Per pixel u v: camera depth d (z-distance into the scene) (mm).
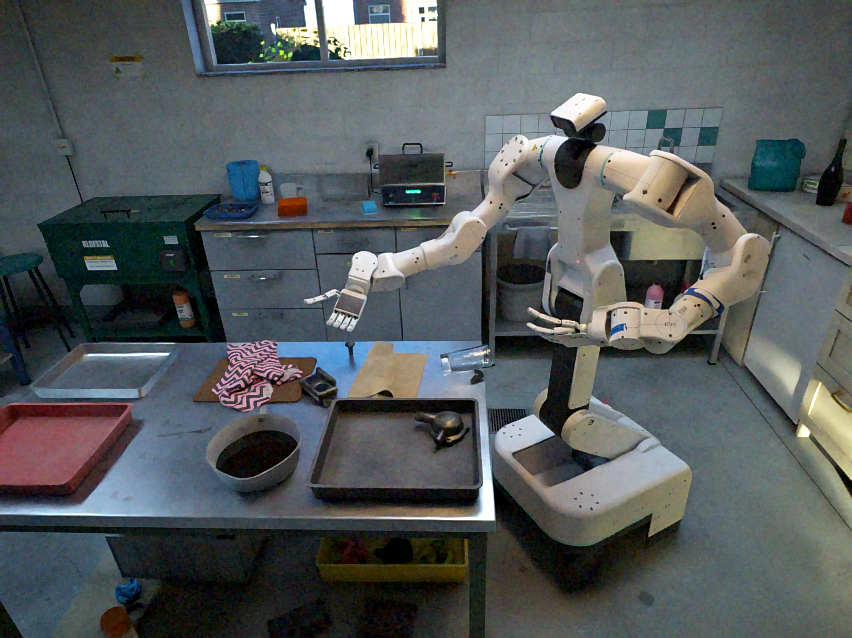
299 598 1709
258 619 1653
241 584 1760
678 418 2735
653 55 2954
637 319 1300
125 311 3571
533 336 3496
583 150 1429
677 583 1945
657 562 2023
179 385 1588
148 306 3605
